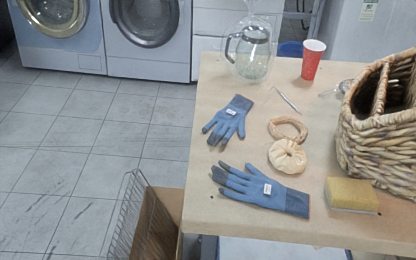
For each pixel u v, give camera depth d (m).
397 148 0.894
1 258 1.793
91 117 2.650
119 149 2.411
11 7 2.827
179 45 2.890
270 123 1.130
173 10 2.708
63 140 2.445
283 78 1.379
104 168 2.272
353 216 0.897
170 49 2.909
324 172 1.006
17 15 2.853
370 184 0.931
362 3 2.684
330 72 1.434
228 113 1.159
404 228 0.882
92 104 2.771
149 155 2.385
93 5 2.782
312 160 1.040
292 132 1.132
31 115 2.623
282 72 1.414
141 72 3.018
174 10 2.705
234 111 1.172
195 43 2.889
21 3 2.756
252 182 0.944
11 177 2.177
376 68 1.159
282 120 1.156
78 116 2.649
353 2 2.682
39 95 2.812
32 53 2.999
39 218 1.971
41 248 1.839
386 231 0.871
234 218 0.866
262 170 0.995
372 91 1.186
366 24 2.755
